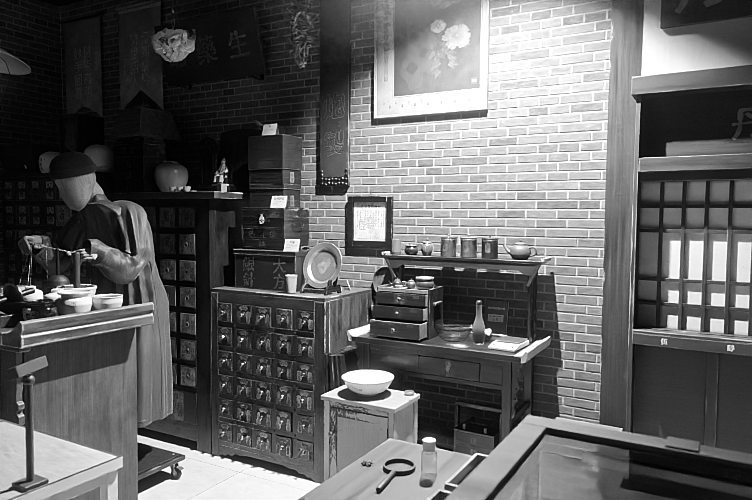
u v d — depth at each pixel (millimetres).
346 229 3665
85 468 1667
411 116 3417
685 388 2761
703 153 2677
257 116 3955
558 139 3026
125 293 3096
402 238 3479
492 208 3209
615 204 2907
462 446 2993
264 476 3314
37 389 2298
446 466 1513
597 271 2966
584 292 3000
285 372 3297
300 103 3786
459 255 3315
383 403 2757
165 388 3178
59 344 2366
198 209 3564
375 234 3554
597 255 2962
